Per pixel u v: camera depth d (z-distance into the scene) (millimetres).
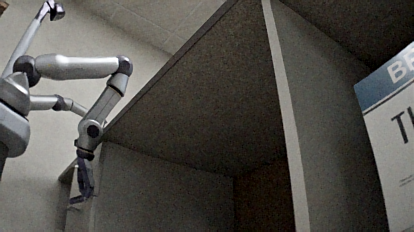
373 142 252
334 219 234
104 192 759
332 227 223
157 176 934
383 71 289
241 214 963
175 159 995
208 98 716
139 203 808
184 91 696
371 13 544
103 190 763
